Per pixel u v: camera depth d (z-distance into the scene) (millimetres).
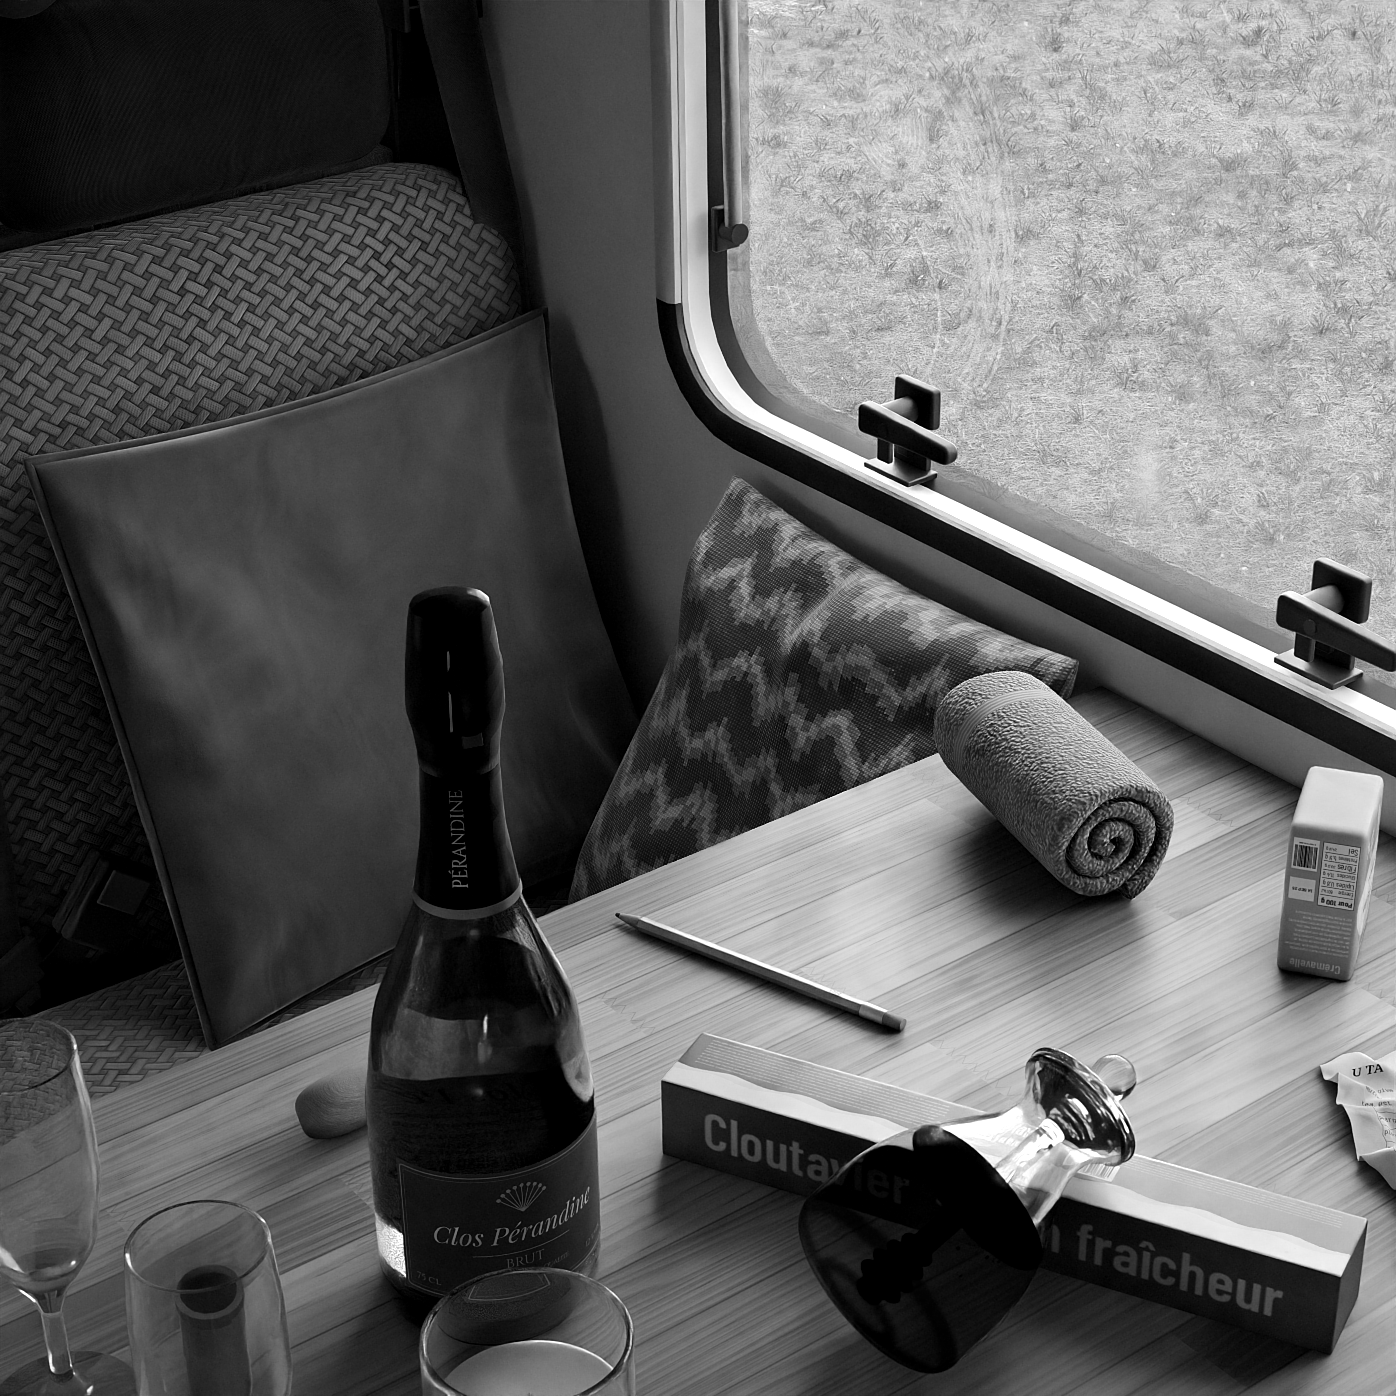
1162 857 1456
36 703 1875
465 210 1980
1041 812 1434
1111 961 1413
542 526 1990
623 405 2009
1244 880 1478
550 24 1938
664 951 1427
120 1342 1170
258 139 1871
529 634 1973
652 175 1895
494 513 1958
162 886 1851
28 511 1833
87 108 1783
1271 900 1461
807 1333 1170
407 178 1963
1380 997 1381
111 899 1887
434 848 1087
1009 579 1713
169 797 1823
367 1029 1369
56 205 1802
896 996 1388
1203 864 1493
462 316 1998
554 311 2045
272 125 1873
